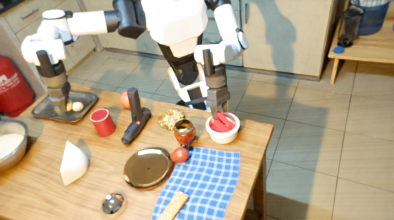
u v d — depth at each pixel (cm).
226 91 127.6
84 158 128.5
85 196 120.8
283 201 198.8
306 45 250.5
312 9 230.5
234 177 116.6
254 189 157.3
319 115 245.4
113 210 111.2
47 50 110.1
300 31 244.8
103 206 112.0
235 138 130.2
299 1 230.4
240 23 262.1
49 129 151.0
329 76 275.8
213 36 280.7
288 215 192.2
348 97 254.8
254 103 265.3
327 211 191.1
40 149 142.3
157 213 110.9
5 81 272.7
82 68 342.1
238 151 125.1
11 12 266.2
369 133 227.4
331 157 217.0
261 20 251.6
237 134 131.6
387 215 185.9
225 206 108.9
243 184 114.2
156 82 306.3
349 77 271.2
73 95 166.5
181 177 120.0
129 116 149.5
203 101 174.2
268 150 228.2
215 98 123.6
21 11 273.1
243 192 111.9
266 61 275.3
